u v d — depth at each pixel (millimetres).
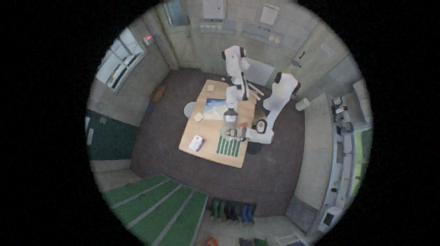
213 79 2113
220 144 1016
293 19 482
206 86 1189
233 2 486
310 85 1427
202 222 992
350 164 699
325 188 838
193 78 2096
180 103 1904
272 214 1413
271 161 1728
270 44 1005
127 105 1187
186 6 514
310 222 691
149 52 1163
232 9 595
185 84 2038
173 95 1946
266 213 1423
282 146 1818
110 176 714
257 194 1544
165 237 314
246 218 1153
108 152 815
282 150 1796
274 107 581
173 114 1832
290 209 1315
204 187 1527
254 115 1456
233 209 1389
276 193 1556
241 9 577
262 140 572
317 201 854
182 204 897
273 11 488
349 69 532
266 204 1485
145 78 1426
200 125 1053
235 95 670
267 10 502
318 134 1423
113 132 938
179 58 1801
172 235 369
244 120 1102
